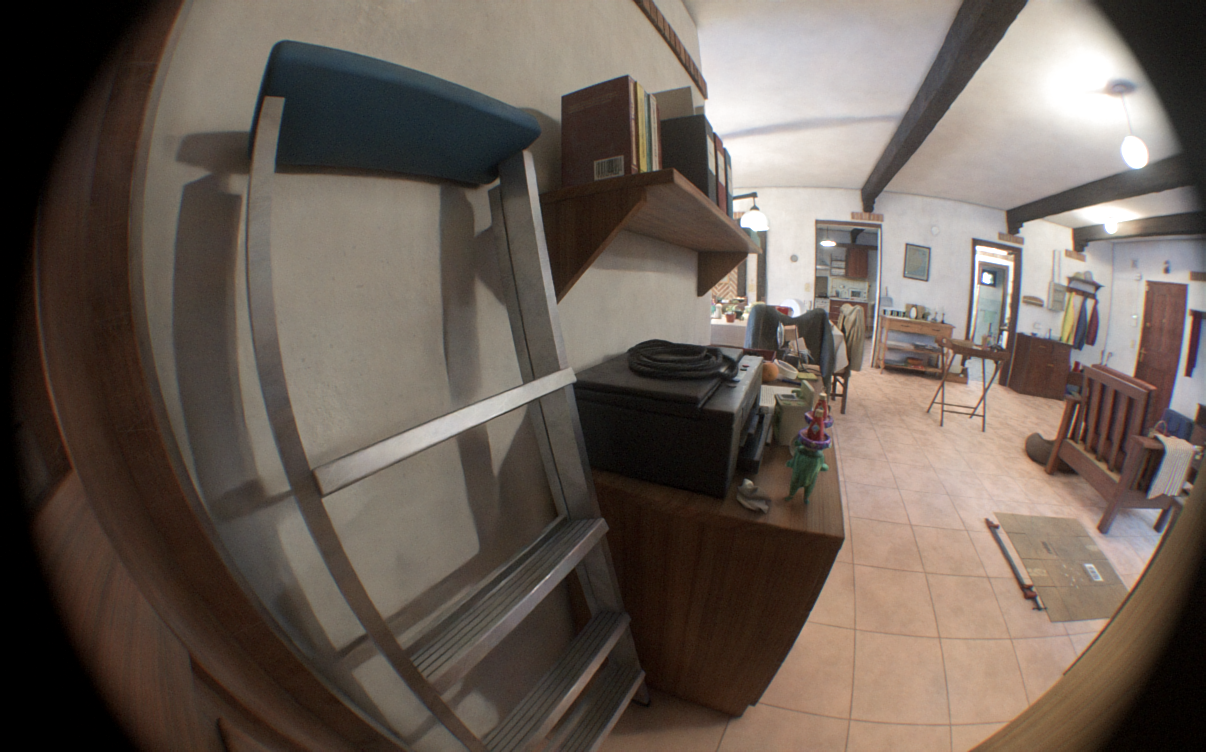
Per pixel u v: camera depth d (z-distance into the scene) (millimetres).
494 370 530
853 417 2593
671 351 798
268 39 118
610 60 654
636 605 662
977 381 3406
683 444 531
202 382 171
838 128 2146
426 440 257
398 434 239
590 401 605
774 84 1703
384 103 211
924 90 1135
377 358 353
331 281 286
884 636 755
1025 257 2515
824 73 1426
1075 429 1021
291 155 192
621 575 654
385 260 341
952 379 3415
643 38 774
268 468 237
